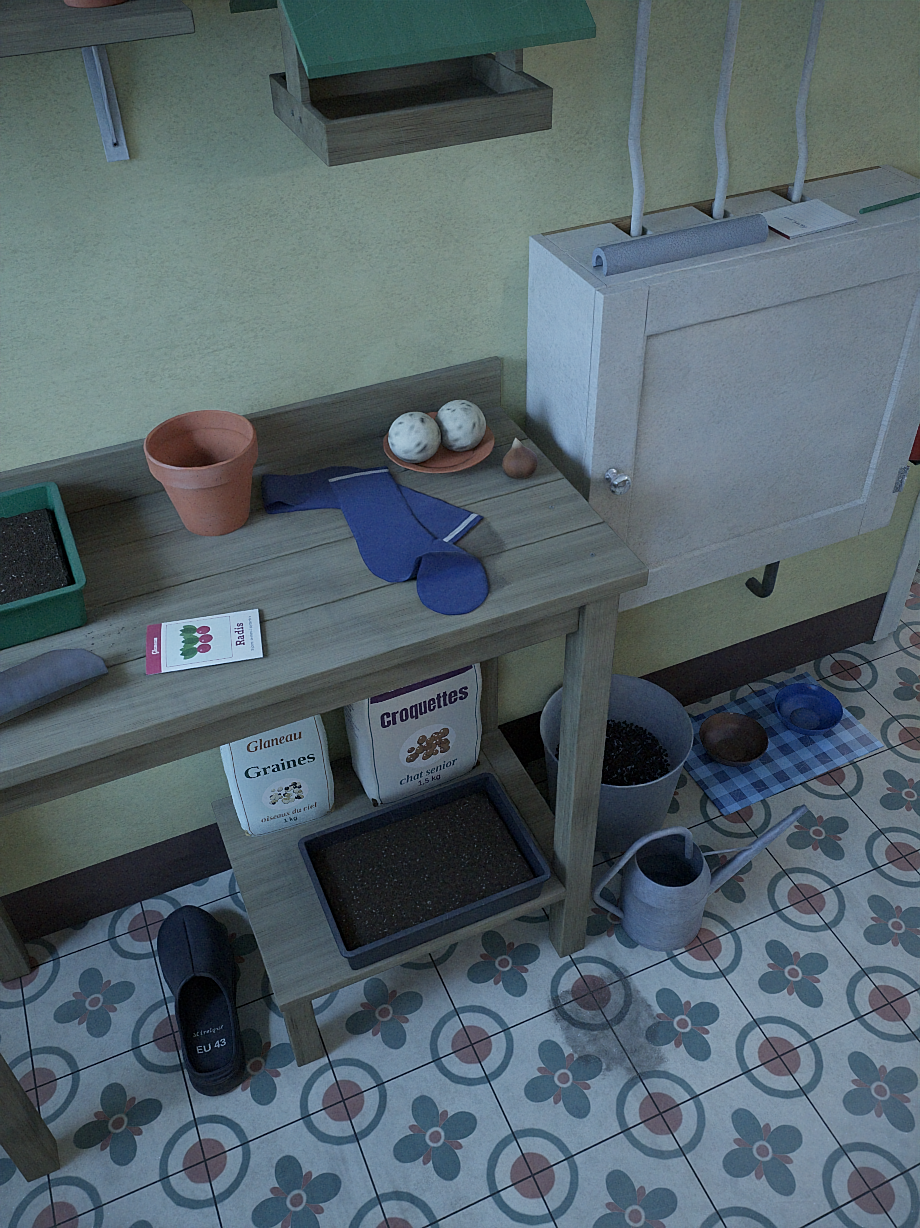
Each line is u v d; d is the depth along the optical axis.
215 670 1.075
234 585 1.174
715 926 1.724
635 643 1.903
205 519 1.216
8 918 1.637
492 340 1.394
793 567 1.957
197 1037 1.563
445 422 1.312
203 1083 1.507
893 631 2.234
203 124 1.094
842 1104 1.508
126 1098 1.537
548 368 1.379
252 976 1.676
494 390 1.423
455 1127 1.496
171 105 1.071
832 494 1.590
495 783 1.627
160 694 1.051
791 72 1.334
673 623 1.913
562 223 1.332
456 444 1.321
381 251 1.257
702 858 1.674
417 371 1.377
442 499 1.286
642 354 1.272
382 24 0.873
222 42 1.056
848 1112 1.500
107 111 1.040
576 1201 1.421
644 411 1.338
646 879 1.613
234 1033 1.547
